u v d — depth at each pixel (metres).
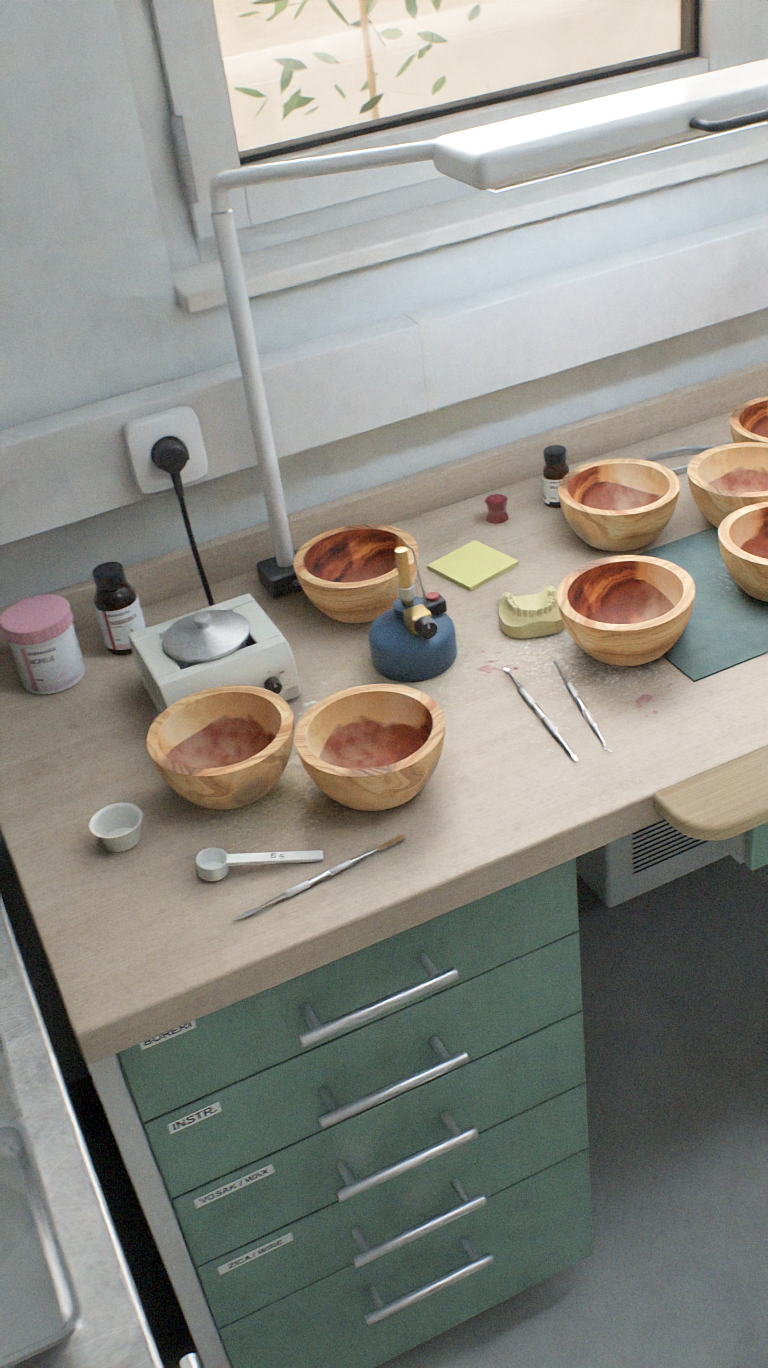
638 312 1.663
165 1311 1.755
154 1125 1.197
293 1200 1.335
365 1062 1.277
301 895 1.178
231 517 1.619
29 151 1.322
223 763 1.322
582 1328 1.670
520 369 1.632
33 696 1.481
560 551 1.595
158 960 1.135
